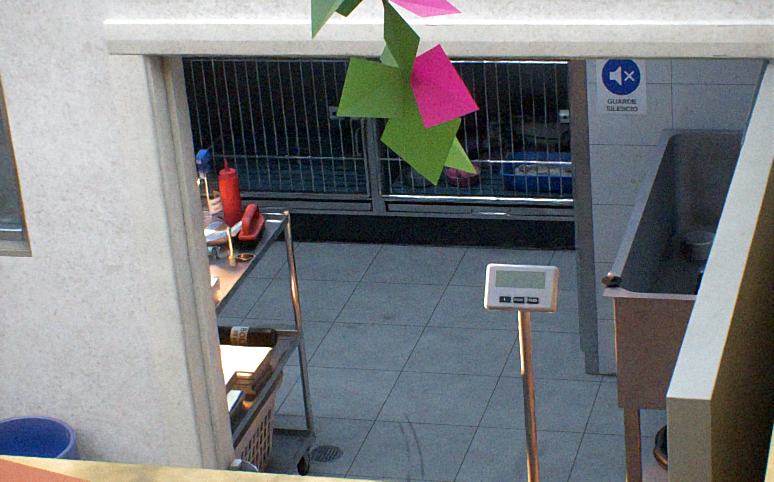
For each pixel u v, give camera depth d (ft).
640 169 18.881
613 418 19.068
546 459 18.436
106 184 9.271
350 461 18.704
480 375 20.141
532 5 8.328
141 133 9.054
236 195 17.152
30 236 9.512
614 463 18.265
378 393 19.955
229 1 8.696
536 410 19.346
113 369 9.718
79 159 9.252
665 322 15.143
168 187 9.203
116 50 8.910
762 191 6.873
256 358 17.058
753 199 6.812
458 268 22.687
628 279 15.820
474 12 8.411
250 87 25.473
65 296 9.607
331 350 20.963
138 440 9.863
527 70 24.349
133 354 9.647
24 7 8.984
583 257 19.443
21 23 9.023
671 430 5.575
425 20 8.469
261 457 17.538
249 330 17.703
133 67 8.919
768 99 7.746
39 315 9.697
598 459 18.357
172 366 9.561
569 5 8.284
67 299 9.612
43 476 2.253
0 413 10.024
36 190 9.390
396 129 2.784
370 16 8.547
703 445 5.567
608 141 18.846
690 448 5.583
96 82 9.051
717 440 5.701
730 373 5.981
